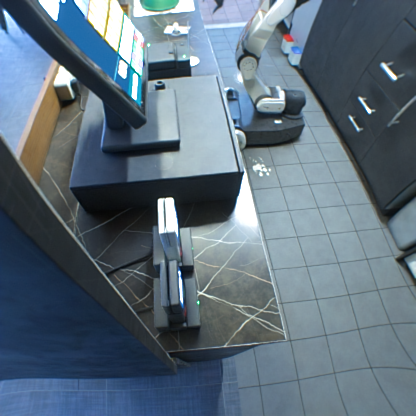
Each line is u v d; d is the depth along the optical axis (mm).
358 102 1692
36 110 752
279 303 1456
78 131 858
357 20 1717
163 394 1266
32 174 719
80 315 137
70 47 363
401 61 1421
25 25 339
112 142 630
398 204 1556
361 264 1535
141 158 633
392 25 1504
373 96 1559
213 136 657
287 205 1765
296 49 2448
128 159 633
